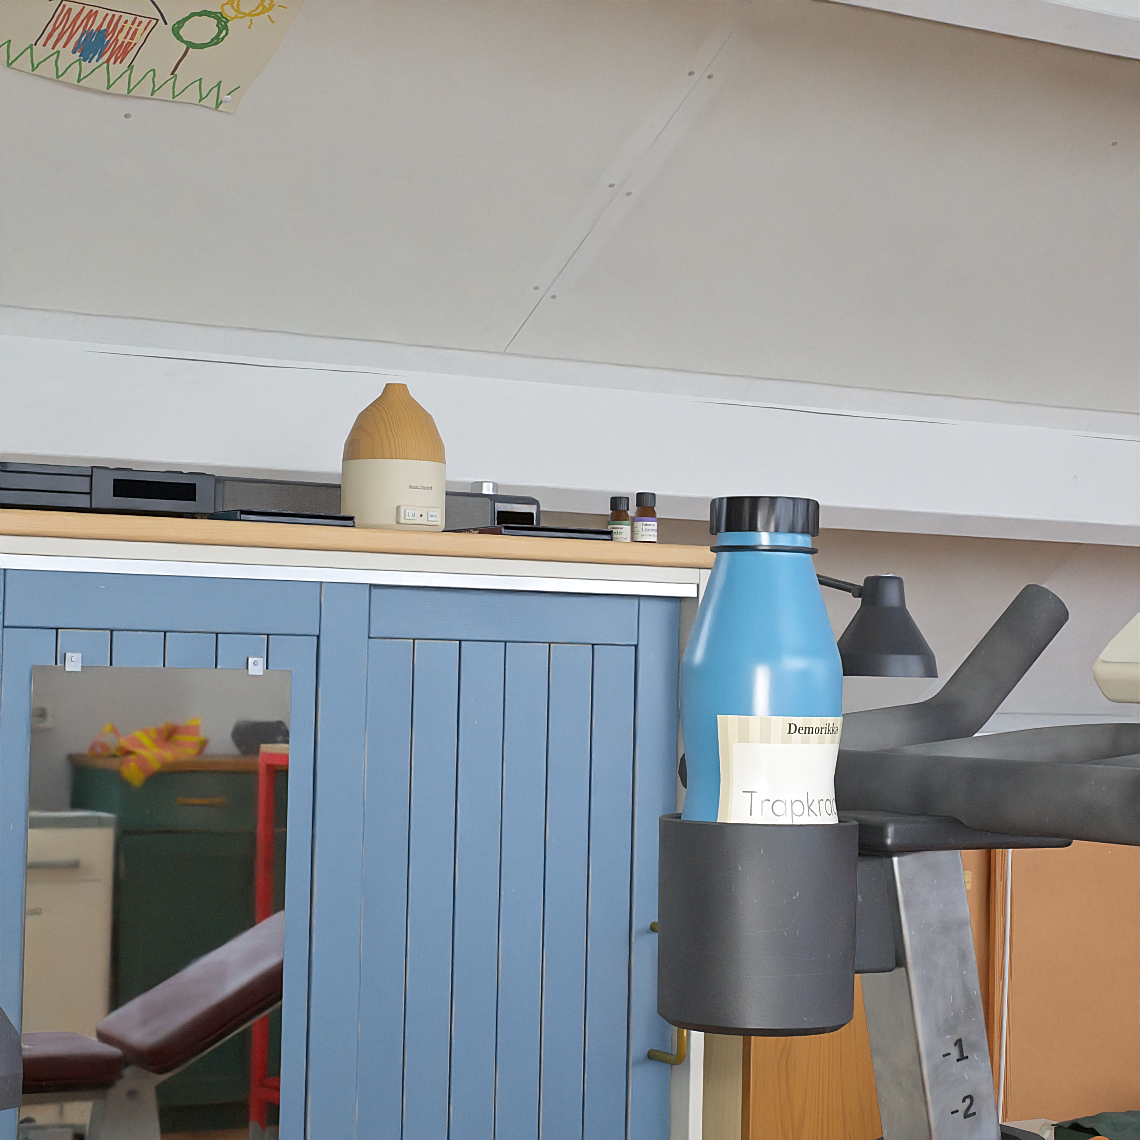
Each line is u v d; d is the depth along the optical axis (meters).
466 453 3.137
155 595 2.463
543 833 2.715
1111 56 2.961
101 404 2.915
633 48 2.738
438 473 2.686
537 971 2.706
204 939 2.481
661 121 2.858
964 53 2.888
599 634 2.751
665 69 2.781
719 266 3.131
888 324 3.342
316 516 2.583
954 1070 1.083
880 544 3.875
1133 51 2.682
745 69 2.815
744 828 1.016
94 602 2.431
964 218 3.174
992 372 3.515
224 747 2.497
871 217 3.121
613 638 2.760
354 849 2.565
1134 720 4.757
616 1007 2.755
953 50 2.878
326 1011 2.545
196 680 2.484
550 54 2.713
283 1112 2.523
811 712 1.031
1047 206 3.196
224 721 2.498
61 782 2.411
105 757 2.434
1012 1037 4.610
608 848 2.755
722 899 1.018
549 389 3.268
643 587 2.745
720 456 3.347
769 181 3.005
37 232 2.755
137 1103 2.441
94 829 2.426
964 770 1.072
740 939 1.015
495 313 3.099
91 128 2.634
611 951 2.753
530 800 2.707
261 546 2.503
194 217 2.799
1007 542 3.975
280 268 2.916
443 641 2.659
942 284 3.291
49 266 2.810
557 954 2.719
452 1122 2.648
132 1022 2.441
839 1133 2.811
